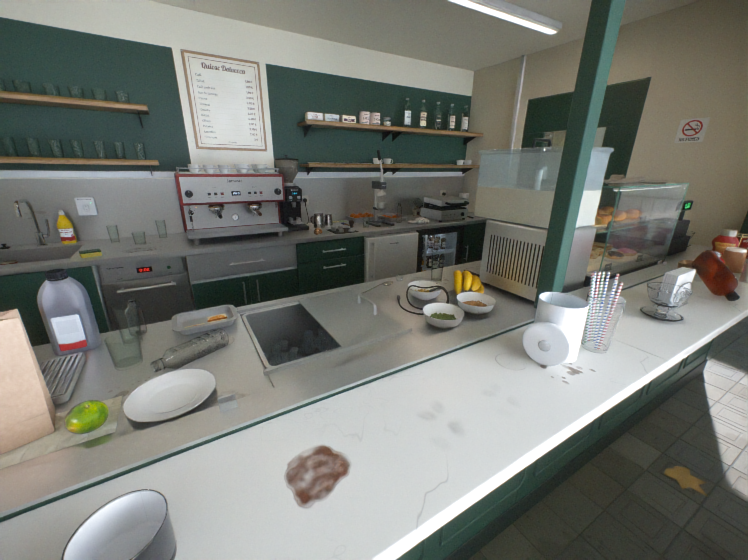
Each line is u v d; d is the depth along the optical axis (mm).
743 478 1630
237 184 2291
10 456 615
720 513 1462
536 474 1387
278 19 2436
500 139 3533
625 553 1302
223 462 544
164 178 2498
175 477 518
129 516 432
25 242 2202
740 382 2342
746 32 2015
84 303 922
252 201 2376
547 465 1428
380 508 474
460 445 581
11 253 2074
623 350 889
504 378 764
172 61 2337
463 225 3383
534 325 814
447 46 2939
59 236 2278
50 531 446
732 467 1687
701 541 1353
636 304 1187
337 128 3023
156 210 2516
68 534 442
